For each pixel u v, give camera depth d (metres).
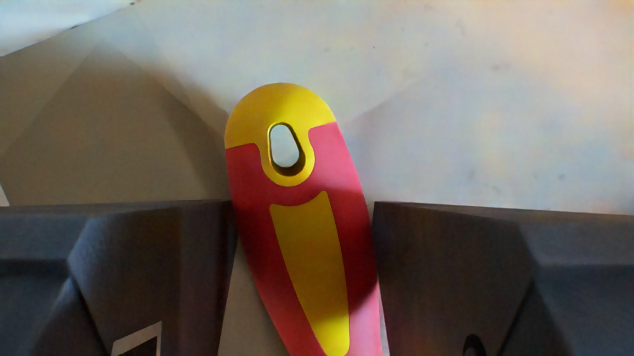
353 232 0.112
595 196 0.147
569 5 0.144
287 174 0.113
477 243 0.053
